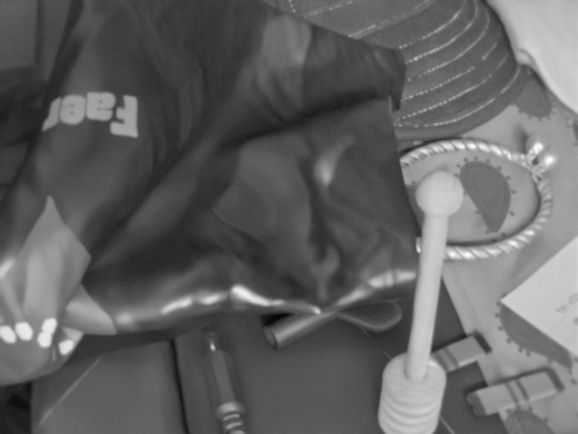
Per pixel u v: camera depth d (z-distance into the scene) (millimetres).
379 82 414
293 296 324
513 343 333
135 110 329
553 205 382
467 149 411
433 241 246
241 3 395
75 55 336
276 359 330
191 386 322
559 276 356
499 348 331
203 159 374
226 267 327
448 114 420
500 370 324
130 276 326
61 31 492
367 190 340
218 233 345
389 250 328
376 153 349
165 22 354
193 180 366
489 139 420
